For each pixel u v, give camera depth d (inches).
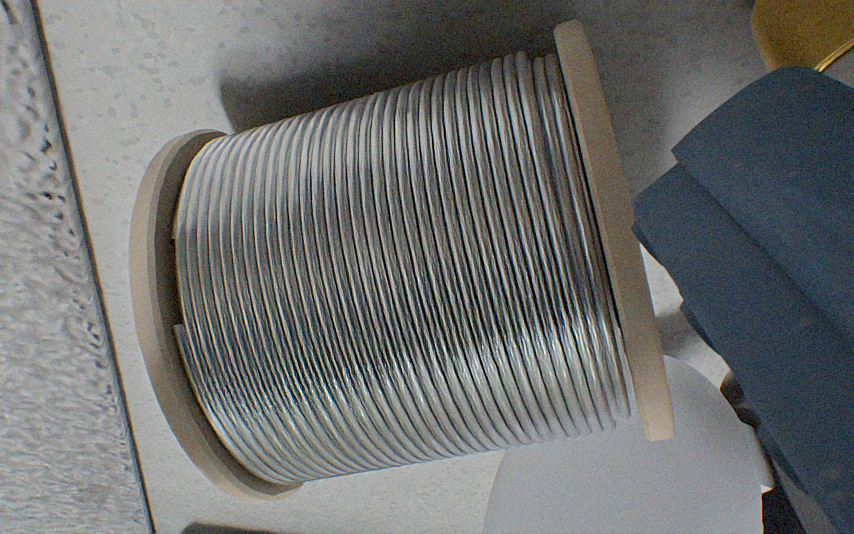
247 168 3.75
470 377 3.42
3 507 8.69
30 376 6.76
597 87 3.20
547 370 3.34
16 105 4.64
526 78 3.51
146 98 4.82
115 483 8.26
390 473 8.47
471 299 3.27
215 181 3.77
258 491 4.07
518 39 4.51
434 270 3.29
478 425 3.63
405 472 8.45
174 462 8.29
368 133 3.63
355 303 3.38
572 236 3.20
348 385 3.50
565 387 3.39
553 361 3.33
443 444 3.75
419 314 3.33
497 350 3.32
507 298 3.25
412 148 3.45
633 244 3.02
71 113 4.90
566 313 3.22
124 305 6.33
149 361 3.55
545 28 4.46
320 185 3.54
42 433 7.49
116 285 6.14
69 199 5.28
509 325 3.27
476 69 3.81
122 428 7.45
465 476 8.52
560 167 3.25
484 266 3.25
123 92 4.79
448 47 4.55
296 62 4.63
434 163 3.41
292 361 3.52
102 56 4.60
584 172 3.72
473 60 4.61
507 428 3.67
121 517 8.88
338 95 4.80
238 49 4.56
